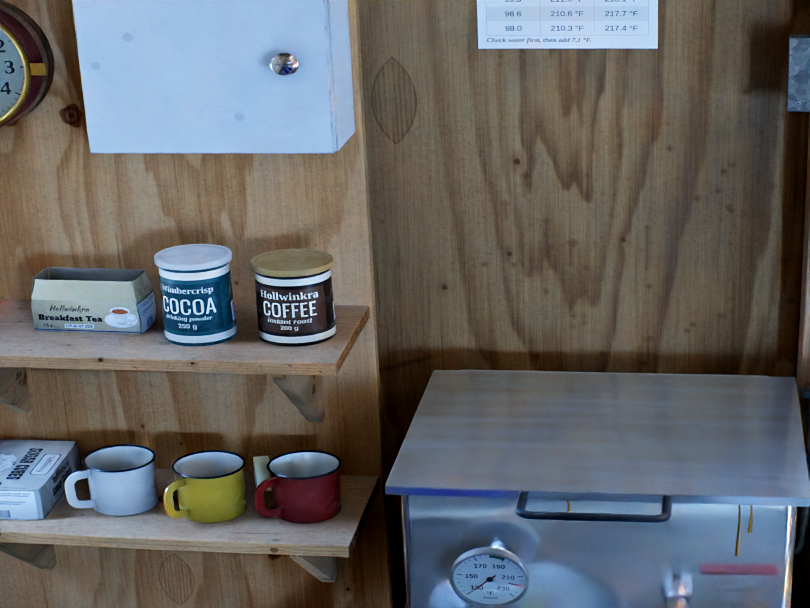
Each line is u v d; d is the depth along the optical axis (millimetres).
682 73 2172
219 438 2356
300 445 2343
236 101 2023
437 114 2238
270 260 2104
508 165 2253
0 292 2309
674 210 2248
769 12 2126
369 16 2196
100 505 2240
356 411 2310
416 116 2243
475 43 2192
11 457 2318
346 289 2239
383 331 2375
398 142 2260
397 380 2403
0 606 2525
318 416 2277
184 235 2238
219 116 2033
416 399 2411
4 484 2233
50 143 2211
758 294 2280
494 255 2307
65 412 2372
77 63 2161
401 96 2234
